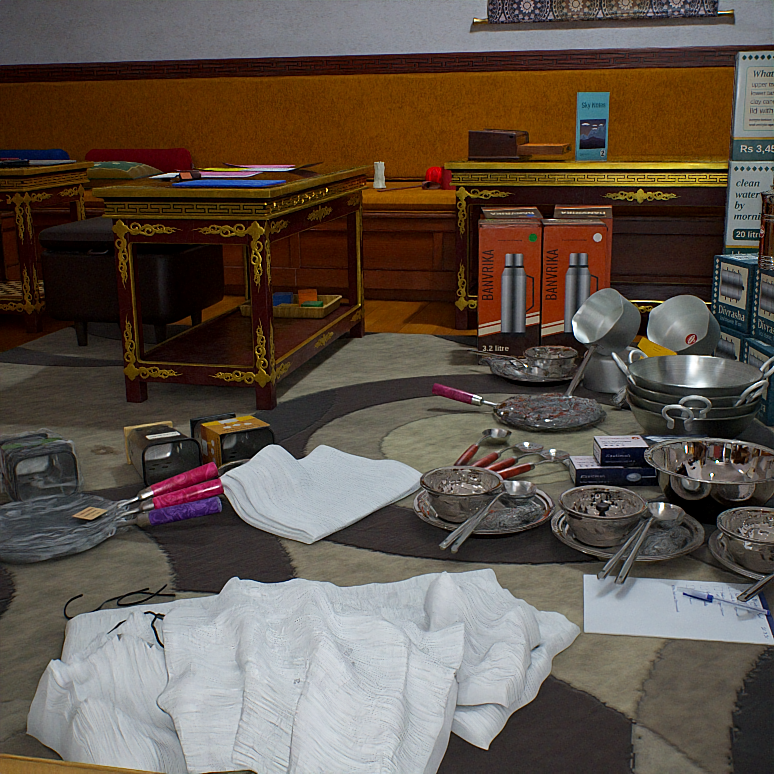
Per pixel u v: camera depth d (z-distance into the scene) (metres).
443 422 2.764
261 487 2.146
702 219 4.084
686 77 4.637
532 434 2.654
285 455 2.234
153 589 1.835
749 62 3.059
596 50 4.718
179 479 2.151
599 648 1.614
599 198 3.679
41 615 1.747
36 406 2.971
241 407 2.930
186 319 4.187
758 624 1.673
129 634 1.475
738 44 4.655
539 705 1.465
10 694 1.512
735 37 4.650
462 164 3.730
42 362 3.483
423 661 1.384
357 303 3.741
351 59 4.986
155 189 2.778
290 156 5.158
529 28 4.849
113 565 1.933
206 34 5.221
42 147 5.466
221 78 5.160
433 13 4.935
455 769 1.327
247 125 5.171
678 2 4.643
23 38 5.459
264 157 5.191
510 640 1.515
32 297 3.933
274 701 1.301
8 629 1.701
